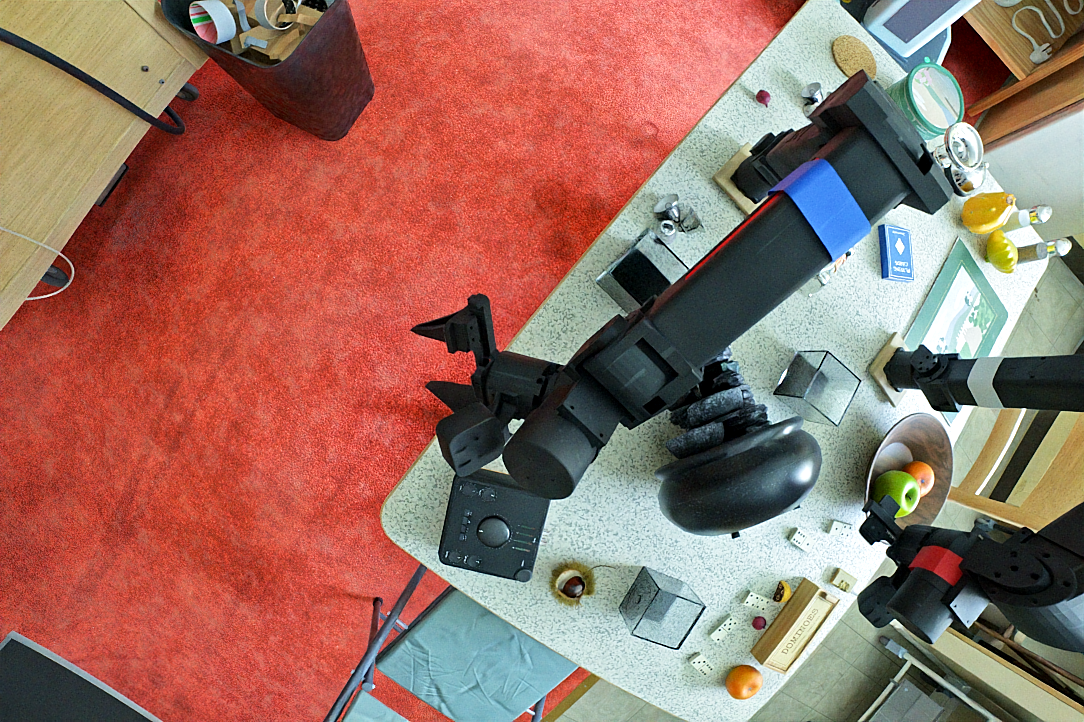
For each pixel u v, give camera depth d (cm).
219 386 127.7
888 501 48.1
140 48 79.1
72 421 122.0
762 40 138.3
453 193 131.9
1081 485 67.0
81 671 125.4
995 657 115.7
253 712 132.3
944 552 35.1
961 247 67.8
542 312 61.9
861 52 64.2
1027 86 129.6
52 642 124.2
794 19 63.5
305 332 129.8
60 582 123.6
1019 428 157.0
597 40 133.3
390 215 130.6
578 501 63.4
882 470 66.7
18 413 119.9
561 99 133.3
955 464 153.4
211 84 121.8
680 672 66.3
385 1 126.2
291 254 128.3
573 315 62.3
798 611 63.8
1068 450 71.3
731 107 63.0
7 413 119.6
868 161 22.3
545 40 131.9
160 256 123.4
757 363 64.9
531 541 57.4
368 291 131.0
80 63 73.1
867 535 47.9
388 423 133.2
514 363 41.9
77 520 123.4
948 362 52.6
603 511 63.8
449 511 56.7
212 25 79.6
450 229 132.4
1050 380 37.2
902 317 67.2
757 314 28.9
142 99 86.3
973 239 68.6
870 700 155.9
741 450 46.6
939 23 102.4
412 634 89.7
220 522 129.2
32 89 70.6
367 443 132.9
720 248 29.9
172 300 124.7
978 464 85.2
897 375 62.9
